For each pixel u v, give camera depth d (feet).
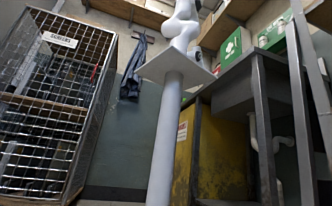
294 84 1.798
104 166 4.648
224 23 5.752
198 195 3.343
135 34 6.420
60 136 4.511
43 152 4.260
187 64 2.599
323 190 1.457
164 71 2.875
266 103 2.029
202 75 2.856
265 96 2.065
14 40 4.179
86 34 4.121
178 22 3.246
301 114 1.651
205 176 3.529
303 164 1.525
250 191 3.576
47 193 2.727
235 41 4.873
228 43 5.466
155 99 5.893
